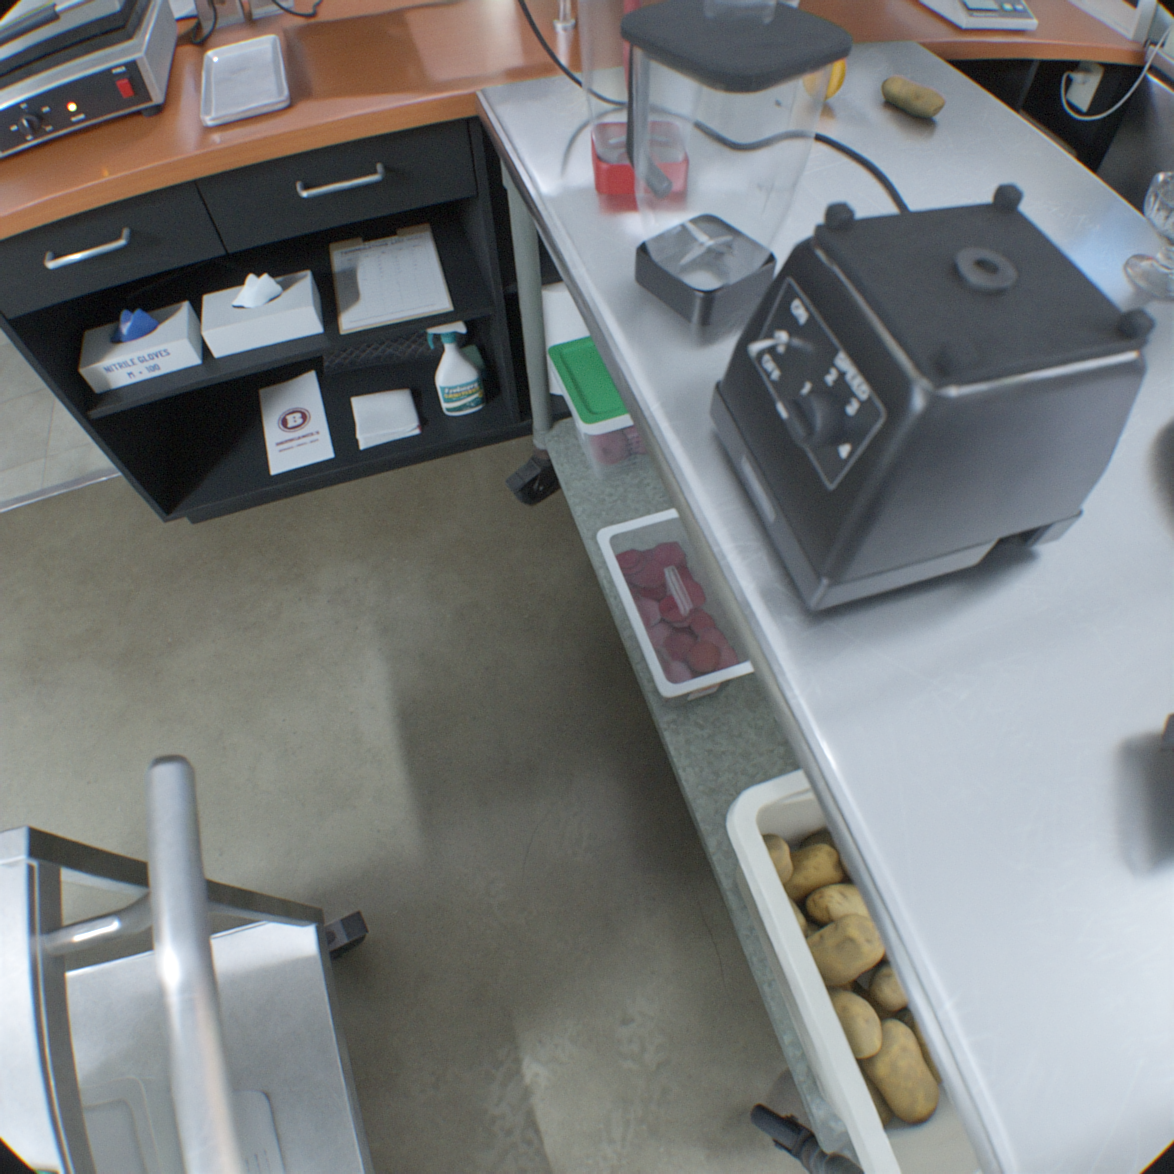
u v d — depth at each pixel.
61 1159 0.377
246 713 1.432
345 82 1.004
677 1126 1.060
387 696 1.449
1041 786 0.445
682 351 0.656
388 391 1.699
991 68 1.321
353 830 1.312
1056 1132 0.340
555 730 1.408
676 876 1.265
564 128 0.876
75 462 1.793
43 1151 0.385
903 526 0.431
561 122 0.885
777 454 0.491
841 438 0.419
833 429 0.416
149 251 1.045
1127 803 0.436
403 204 1.132
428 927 1.224
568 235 0.752
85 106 0.916
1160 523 0.552
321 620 1.541
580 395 1.248
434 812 1.329
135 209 0.982
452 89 0.975
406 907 1.242
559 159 0.835
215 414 1.704
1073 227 0.772
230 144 0.920
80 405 1.250
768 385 0.483
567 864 1.279
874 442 0.394
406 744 1.397
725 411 0.555
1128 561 0.533
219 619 1.545
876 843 0.432
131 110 0.951
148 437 1.545
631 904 1.242
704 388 0.631
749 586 0.527
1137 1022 0.367
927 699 0.478
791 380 0.457
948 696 0.479
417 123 0.987
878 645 0.500
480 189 1.154
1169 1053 0.355
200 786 1.353
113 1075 0.931
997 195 0.430
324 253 1.485
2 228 0.884
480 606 1.554
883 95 0.915
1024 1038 0.369
